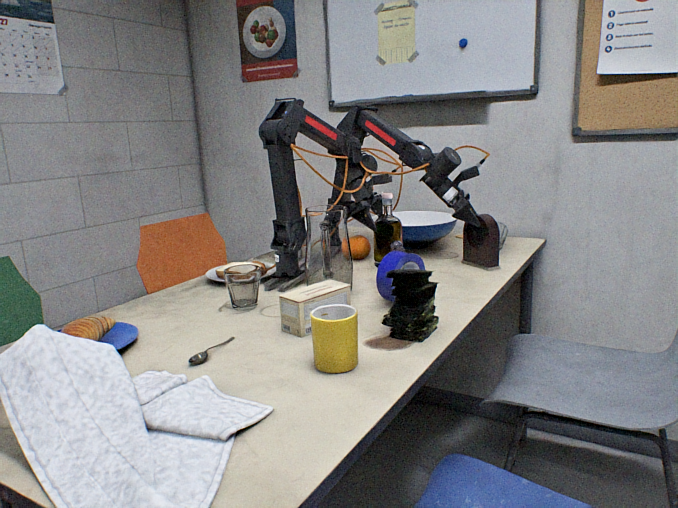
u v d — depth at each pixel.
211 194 2.576
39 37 1.856
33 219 1.890
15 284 1.515
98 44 2.054
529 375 1.448
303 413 0.757
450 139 1.920
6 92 1.777
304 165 2.265
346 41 2.029
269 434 0.709
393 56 1.946
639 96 1.587
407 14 1.887
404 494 1.673
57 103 1.933
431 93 1.905
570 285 1.817
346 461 0.655
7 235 1.818
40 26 1.856
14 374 0.715
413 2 1.867
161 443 0.691
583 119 1.676
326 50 2.074
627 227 1.691
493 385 2.042
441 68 1.867
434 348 0.957
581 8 1.609
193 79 2.477
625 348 1.771
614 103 1.623
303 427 0.722
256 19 2.227
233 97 2.380
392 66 1.957
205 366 0.925
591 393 1.358
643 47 1.555
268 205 2.412
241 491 0.598
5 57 1.766
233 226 2.548
